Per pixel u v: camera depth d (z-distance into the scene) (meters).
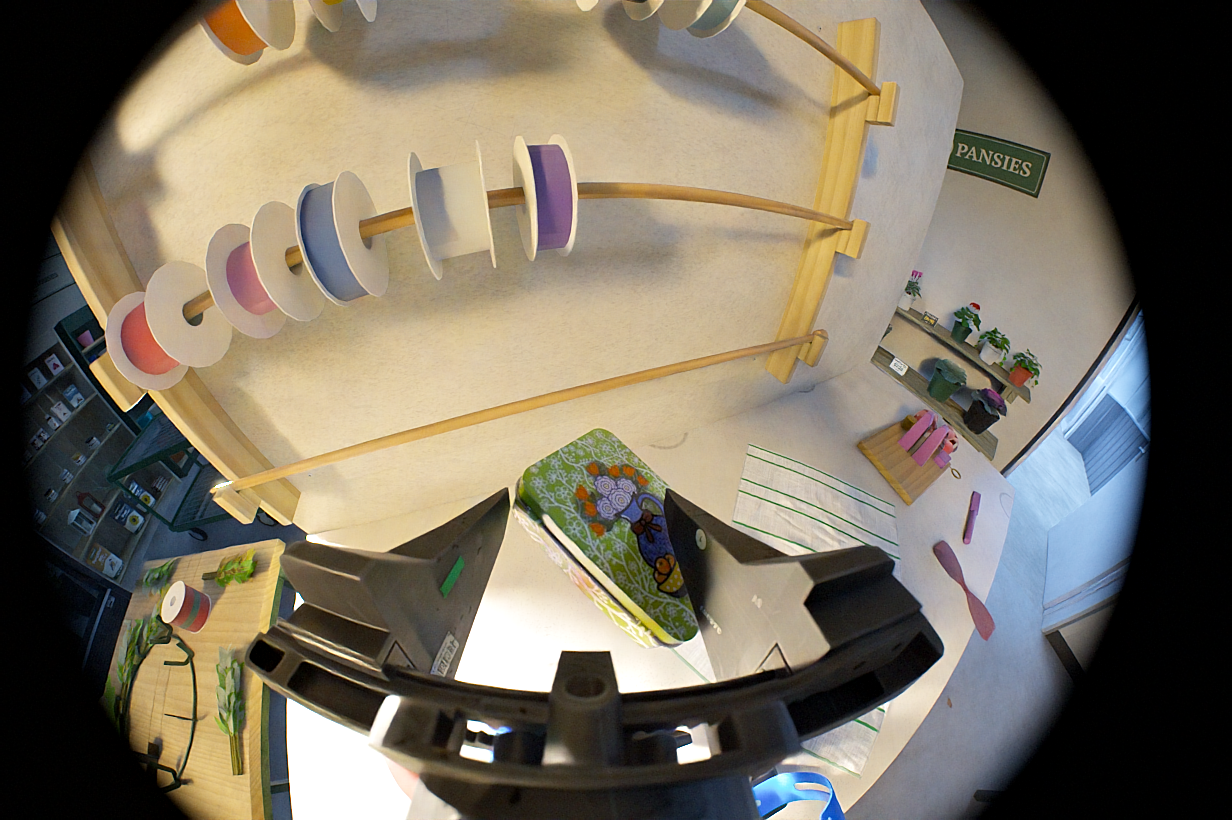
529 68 0.140
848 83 0.157
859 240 0.251
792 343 0.362
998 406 0.589
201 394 0.165
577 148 0.195
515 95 0.152
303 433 0.261
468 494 0.448
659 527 0.118
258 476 0.203
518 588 0.343
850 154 0.209
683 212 0.261
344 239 0.114
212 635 0.208
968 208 0.629
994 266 0.611
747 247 0.312
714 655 0.070
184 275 0.092
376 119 0.128
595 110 0.176
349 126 0.123
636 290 0.307
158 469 1.138
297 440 0.262
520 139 0.130
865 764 0.119
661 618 0.087
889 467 0.411
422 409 0.308
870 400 0.592
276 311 0.146
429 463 0.378
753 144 0.223
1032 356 0.472
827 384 0.645
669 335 0.365
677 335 0.369
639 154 0.211
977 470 0.377
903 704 0.152
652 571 0.100
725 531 0.081
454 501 0.448
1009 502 0.289
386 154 0.149
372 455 0.320
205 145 0.069
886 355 1.200
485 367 0.305
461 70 0.127
